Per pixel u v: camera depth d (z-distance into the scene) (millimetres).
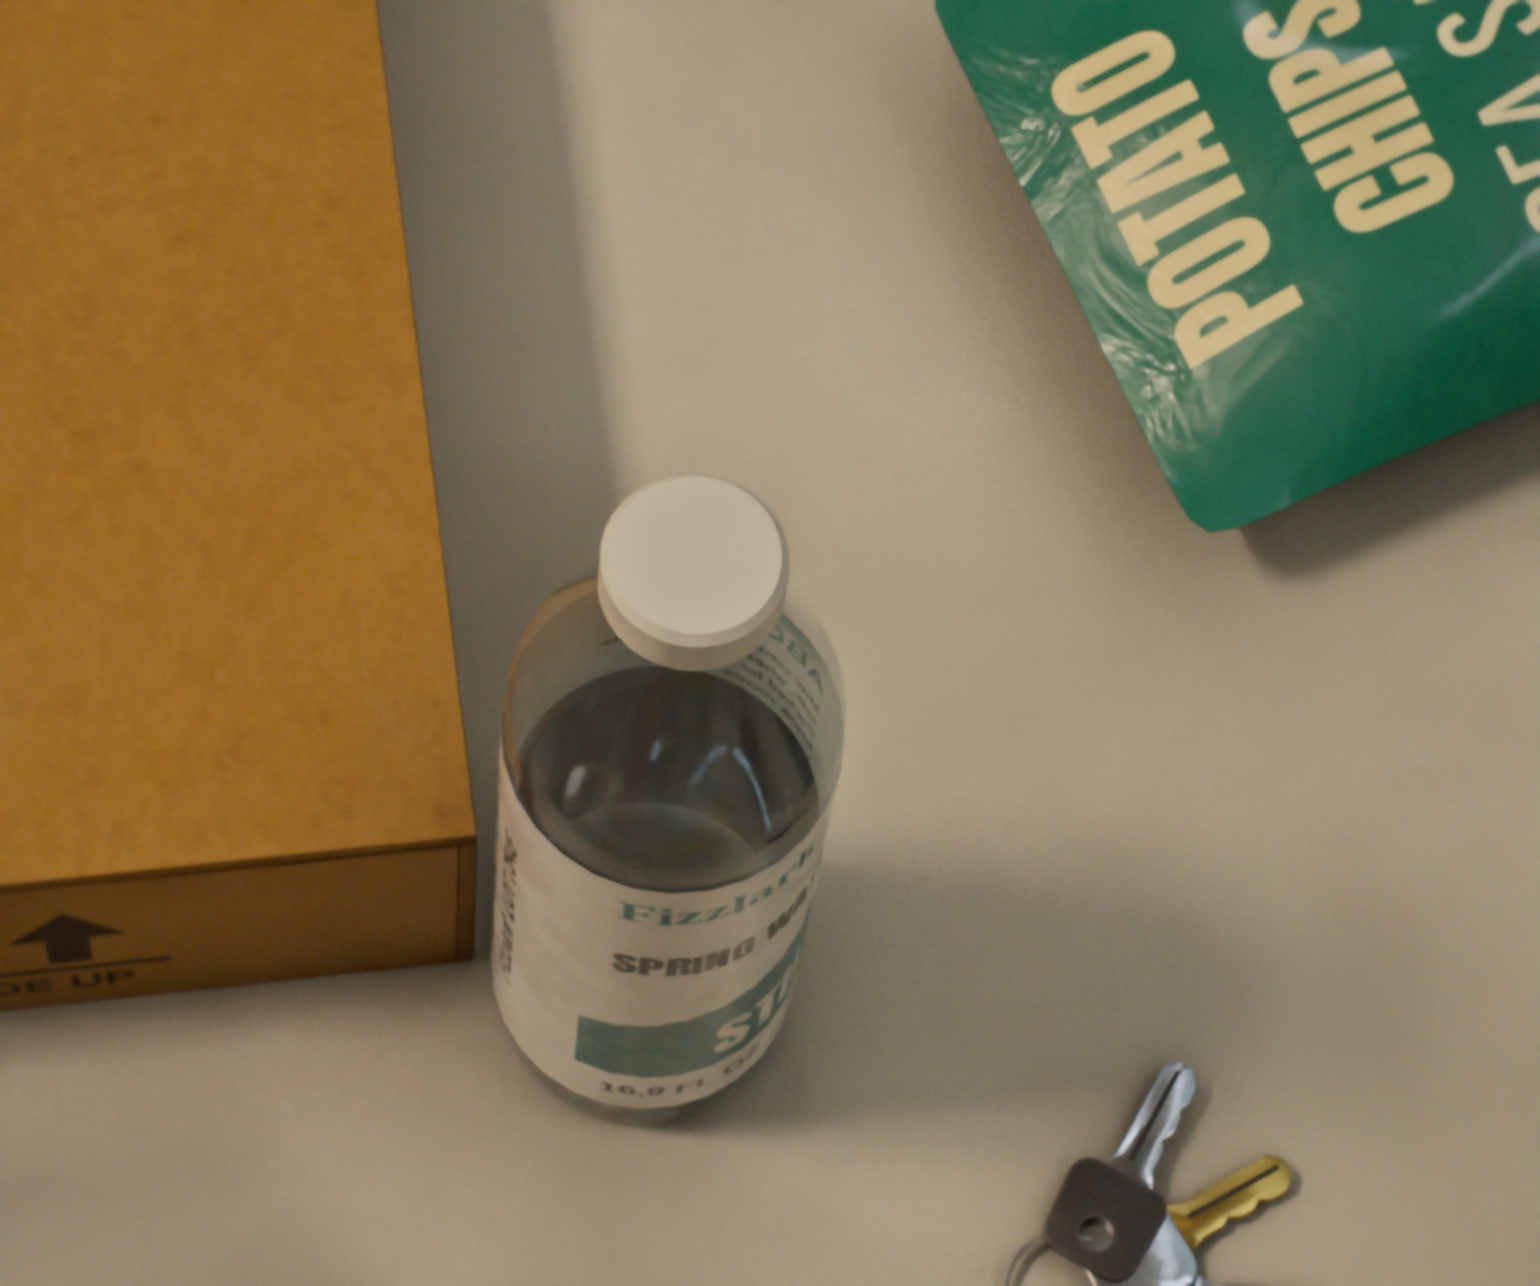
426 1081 961
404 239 965
